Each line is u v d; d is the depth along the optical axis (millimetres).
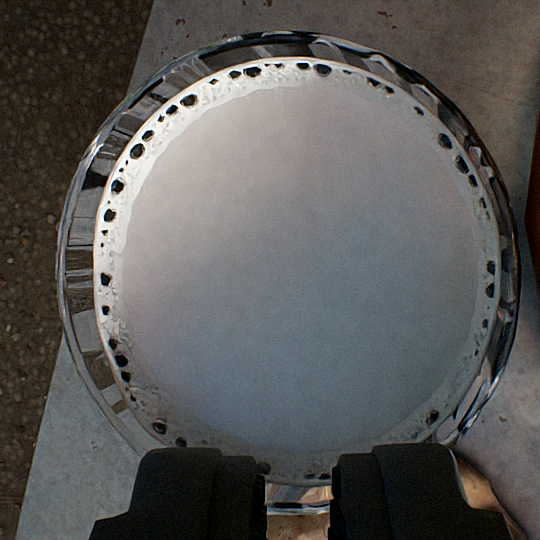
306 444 175
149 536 69
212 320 178
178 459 81
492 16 286
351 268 172
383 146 170
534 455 287
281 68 171
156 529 70
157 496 75
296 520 276
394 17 293
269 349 176
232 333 178
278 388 176
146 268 181
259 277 176
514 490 288
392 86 164
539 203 236
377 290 171
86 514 321
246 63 169
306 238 174
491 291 163
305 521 275
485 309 165
